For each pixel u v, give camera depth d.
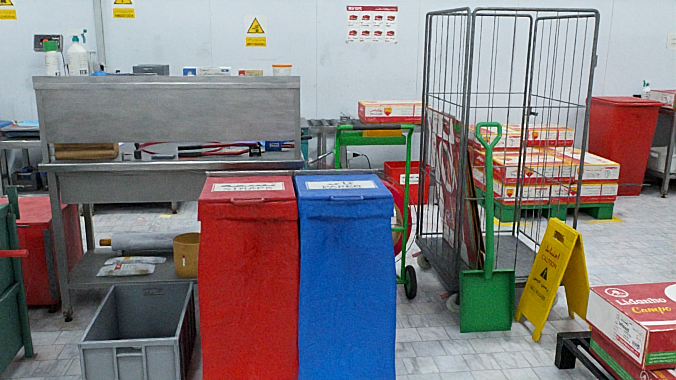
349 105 5.939
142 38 5.556
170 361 2.487
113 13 5.470
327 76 5.843
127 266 3.329
